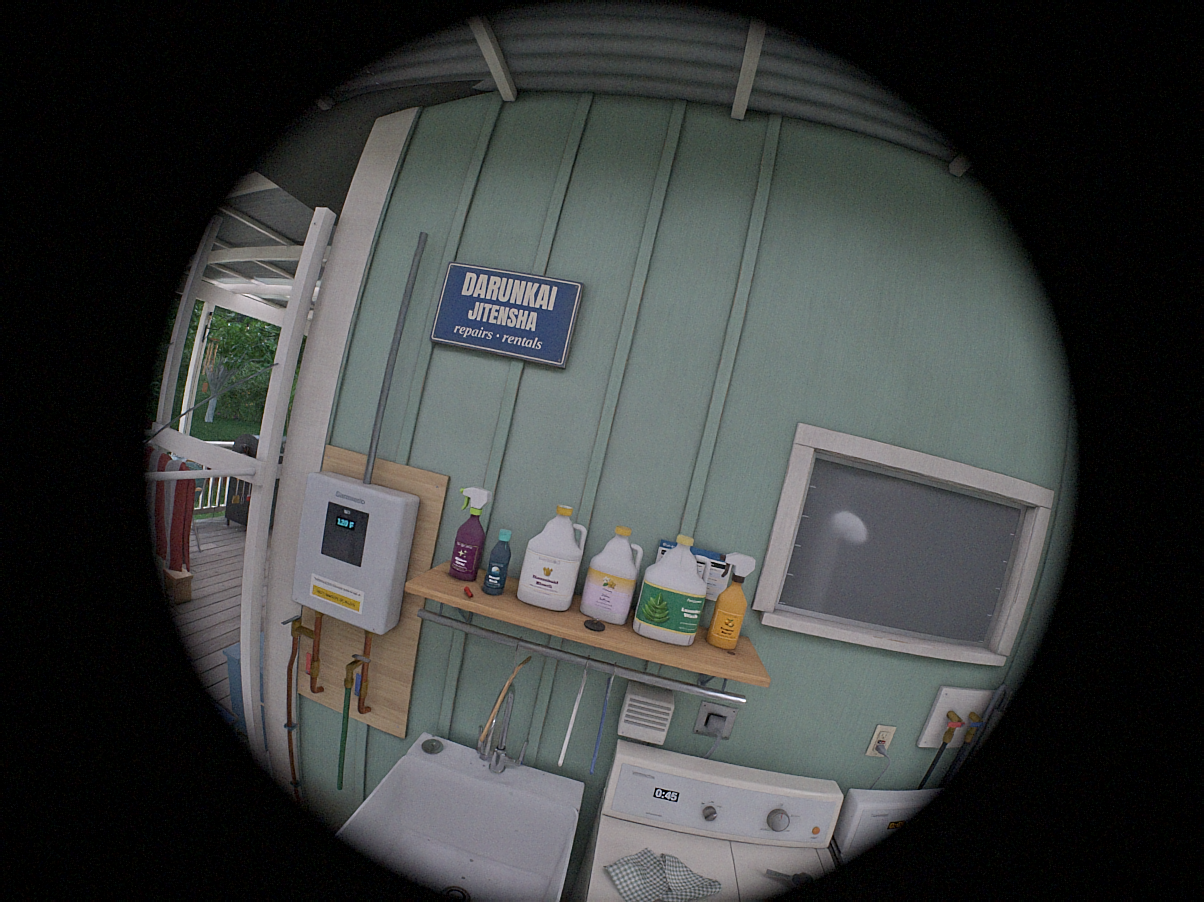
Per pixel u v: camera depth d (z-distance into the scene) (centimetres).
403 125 123.8
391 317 126.3
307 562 118.1
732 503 117.3
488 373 123.5
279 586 130.3
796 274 114.6
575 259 120.5
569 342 118.2
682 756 110.9
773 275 115.2
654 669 118.9
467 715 126.0
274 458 126.0
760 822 99.9
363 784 129.7
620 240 119.2
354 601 116.7
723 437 117.3
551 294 118.4
